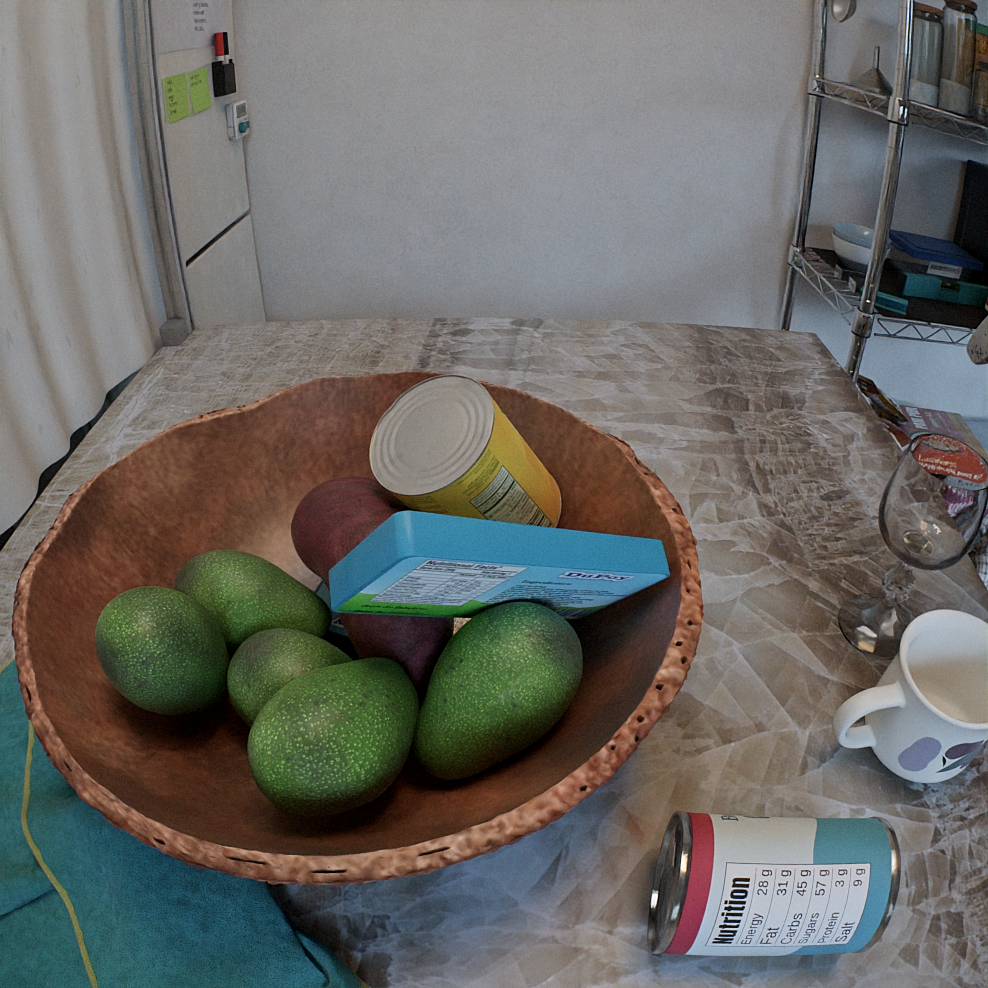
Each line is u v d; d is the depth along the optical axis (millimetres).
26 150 502
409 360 776
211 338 846
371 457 390
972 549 1344
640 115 1143
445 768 306
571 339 816
